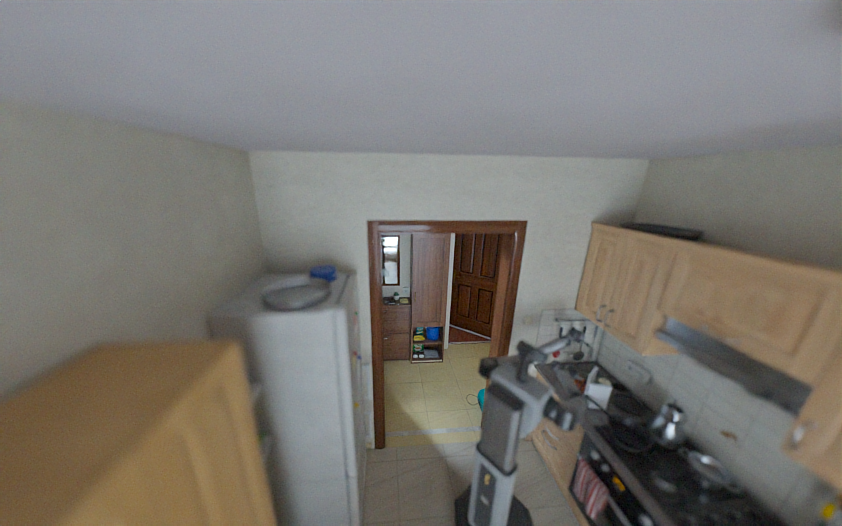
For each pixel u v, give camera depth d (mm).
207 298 1297
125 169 897
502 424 1417
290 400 1445
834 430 945
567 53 368
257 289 1577
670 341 1512
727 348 1274
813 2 260
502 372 1566
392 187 1839
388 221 1898
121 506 464
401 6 273
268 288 1500
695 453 1532
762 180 1352
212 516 709
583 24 300
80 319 760
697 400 1642
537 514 2052
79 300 758
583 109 647
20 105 641
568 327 2302
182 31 325
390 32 322
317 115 742
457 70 429
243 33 328
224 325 1283
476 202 1918
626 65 403
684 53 364
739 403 1446
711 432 1573
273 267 1937
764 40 329
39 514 394
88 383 645
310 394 1444
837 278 923
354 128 922
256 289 1576
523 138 1088
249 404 895
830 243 1147
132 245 918
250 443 898
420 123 829
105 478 444
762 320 1119
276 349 1345
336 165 1767
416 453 2500
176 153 1116
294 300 1428
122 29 322
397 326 3595
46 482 435
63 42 356
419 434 2686
